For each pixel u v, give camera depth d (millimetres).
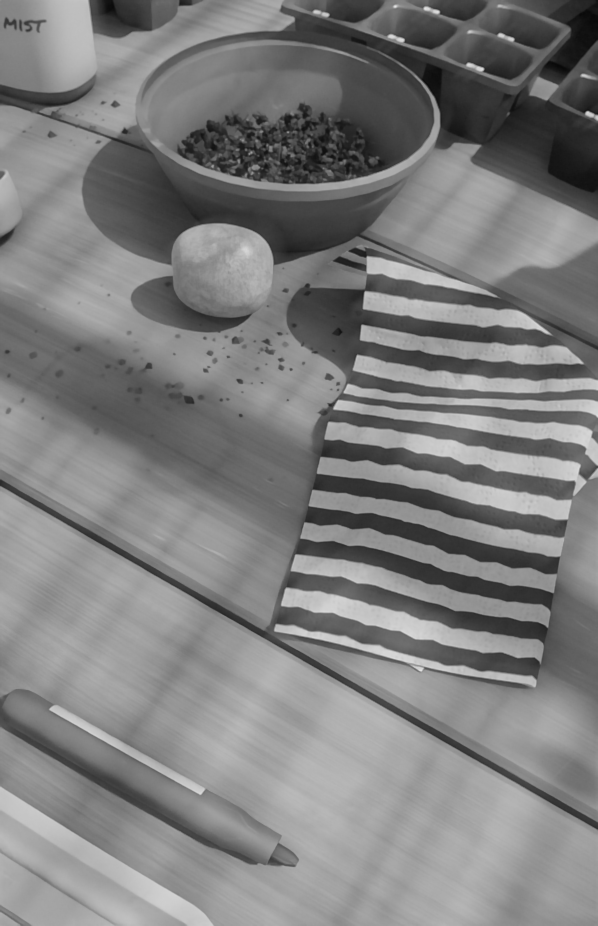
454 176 438
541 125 467
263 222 370
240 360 371
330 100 426
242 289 350
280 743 300
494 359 355
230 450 351
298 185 341
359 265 368
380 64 400
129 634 314
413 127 397
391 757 300
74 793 289
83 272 391
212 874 280
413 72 429
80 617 316
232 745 299
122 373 365
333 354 376
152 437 352
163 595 322
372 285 338
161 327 378
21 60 420
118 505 337
